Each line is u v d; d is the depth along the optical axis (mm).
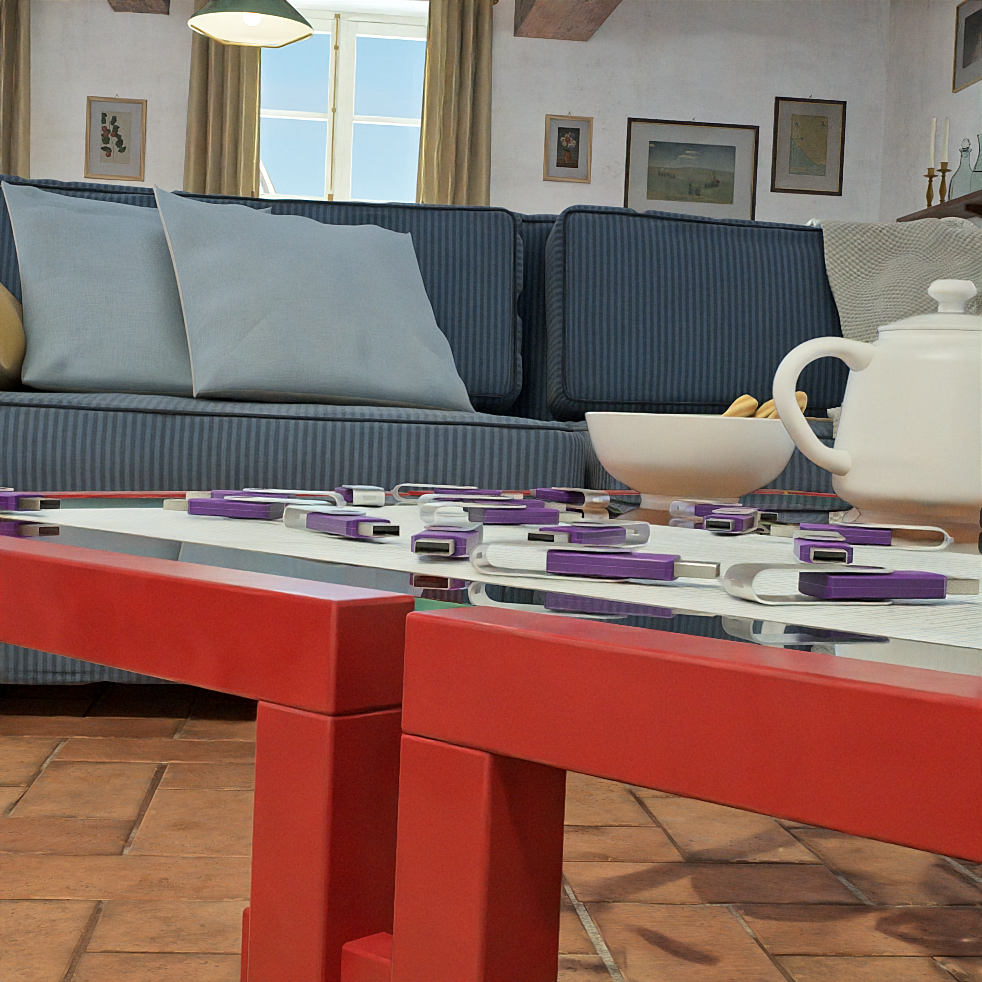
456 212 2730
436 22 6962
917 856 1611
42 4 7017
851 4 7418
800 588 460
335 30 7428
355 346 2278
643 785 337
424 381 2326
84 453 2033
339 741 405
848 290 2732
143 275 2379
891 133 7353
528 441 2112
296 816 411
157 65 7083
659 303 2717
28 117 6784
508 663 362
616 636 354
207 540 584
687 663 329
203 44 6868
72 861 1464
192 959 1216
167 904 1349
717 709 324
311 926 407
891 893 1474
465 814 371
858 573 452
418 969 381
